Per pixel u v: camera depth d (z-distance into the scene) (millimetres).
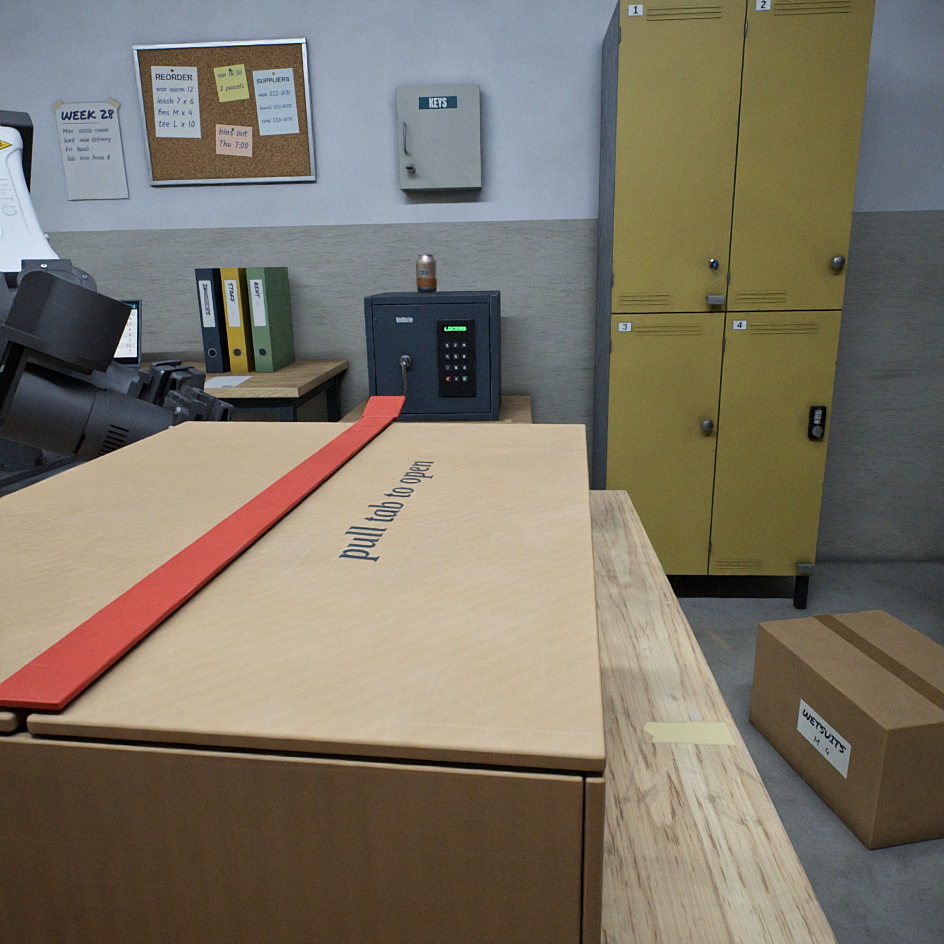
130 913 165
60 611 203
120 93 2454
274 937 161
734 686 1937
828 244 2047
